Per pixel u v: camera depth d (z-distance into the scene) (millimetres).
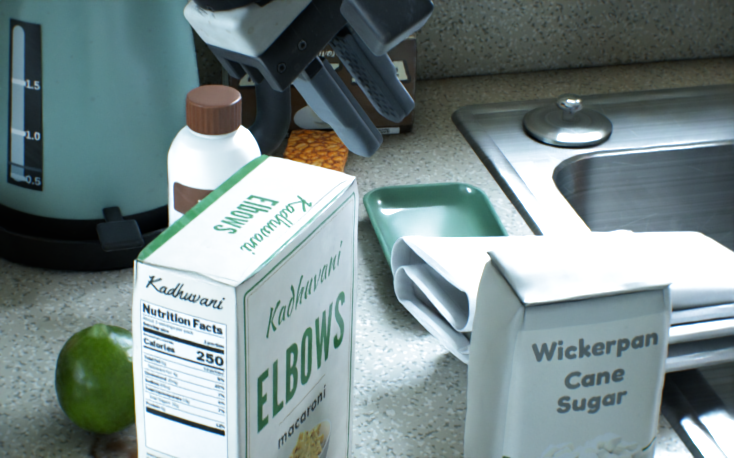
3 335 1027
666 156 1280
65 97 1057
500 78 1384
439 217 1162
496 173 1227
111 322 1043
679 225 1309
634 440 854
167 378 753
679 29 1411
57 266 1093
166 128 1092
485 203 1157
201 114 950
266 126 1100
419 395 983
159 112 1084
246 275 725
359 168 1235
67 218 1090
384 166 1239
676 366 960
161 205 1108
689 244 1076
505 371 819
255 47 674
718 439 946
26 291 1073
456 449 937
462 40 1366
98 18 1040
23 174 1083
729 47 1431
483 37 1369
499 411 830
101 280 1087
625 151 1271
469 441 877
